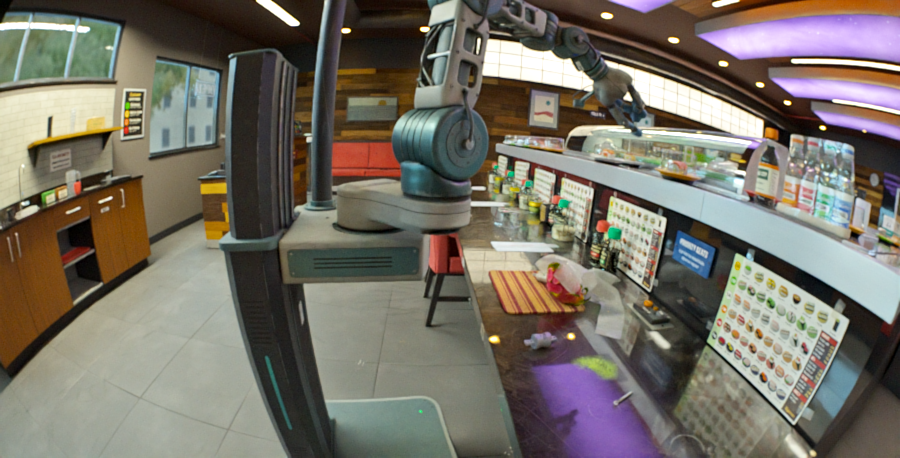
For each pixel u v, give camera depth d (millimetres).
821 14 890
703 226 683
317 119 690
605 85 655
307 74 5461
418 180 484
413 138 475
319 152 713
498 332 688
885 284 171
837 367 256
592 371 562
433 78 480
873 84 1016
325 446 733
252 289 513
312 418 654
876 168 2654
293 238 543
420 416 1007
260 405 1191
